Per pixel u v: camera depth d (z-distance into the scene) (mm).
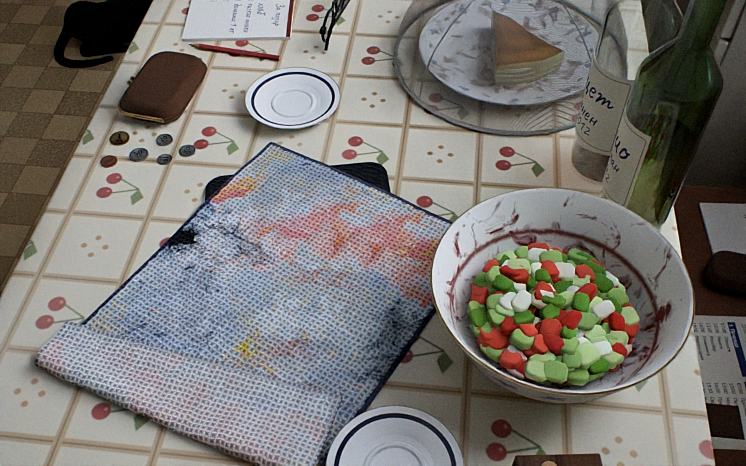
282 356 735
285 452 662
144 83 951
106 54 2274
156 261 811
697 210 1245
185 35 1053
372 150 913
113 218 854
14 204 1906
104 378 716
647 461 666
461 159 900
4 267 1783
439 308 665
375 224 833
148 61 978
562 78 973
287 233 827
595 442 678
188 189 879
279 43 1046
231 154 913
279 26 1061
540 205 757
